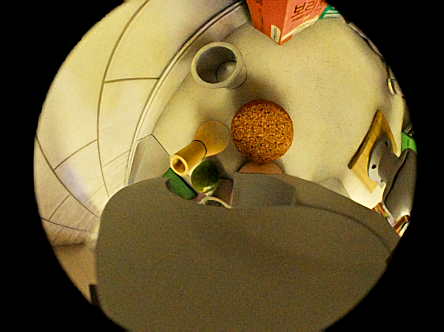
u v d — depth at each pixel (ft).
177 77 0.514
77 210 0.389
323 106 0.435
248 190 0.257
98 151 0.427
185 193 1.082
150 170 1.153
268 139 0.442
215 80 0.520
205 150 0.547
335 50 0.215
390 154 0.195
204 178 0.629
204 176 0.631
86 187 0.449
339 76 0.300
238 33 0.361
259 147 0.476
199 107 0.659
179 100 0.667
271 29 0.248
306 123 0.519
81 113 0.179
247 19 0.278
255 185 0.237
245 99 0.565
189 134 0.774
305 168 0.641
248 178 0.254
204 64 0.390
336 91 0.357
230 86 0.469
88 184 0.464
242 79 0.460
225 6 0.170
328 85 0.363
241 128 0.473
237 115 0.490
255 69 0.464
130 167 0.982
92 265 0.411
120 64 0.195
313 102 0.449
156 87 0.472
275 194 0.185
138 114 0.563
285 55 0.370
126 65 0.222
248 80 0.507
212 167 0.686
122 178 1.052
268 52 0.390
